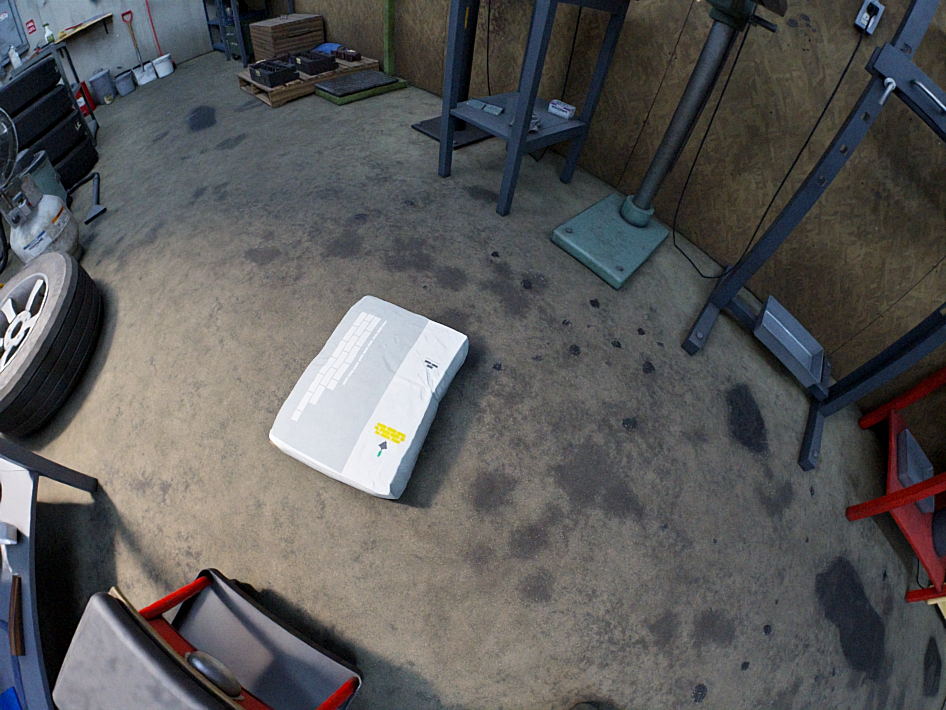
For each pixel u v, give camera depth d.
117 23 1.703
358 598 0.589
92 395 0.699
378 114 1.640
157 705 0.170
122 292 0.899
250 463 0.703
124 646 0.197
